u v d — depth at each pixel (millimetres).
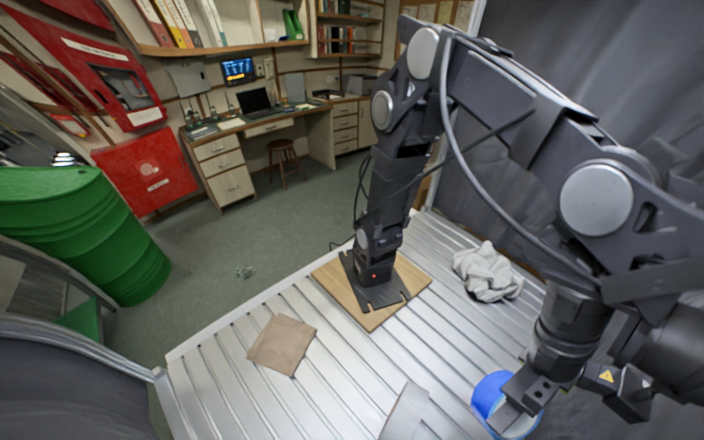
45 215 795
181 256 1748
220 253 1785
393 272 568
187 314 1441
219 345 462
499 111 130
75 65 1050
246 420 381
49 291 1311
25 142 3533
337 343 480
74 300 1415
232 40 1445
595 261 145
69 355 238
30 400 189
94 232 970
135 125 1315
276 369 435
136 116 1285
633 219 92
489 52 151
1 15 1017
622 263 105
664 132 282
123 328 1329
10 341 198
